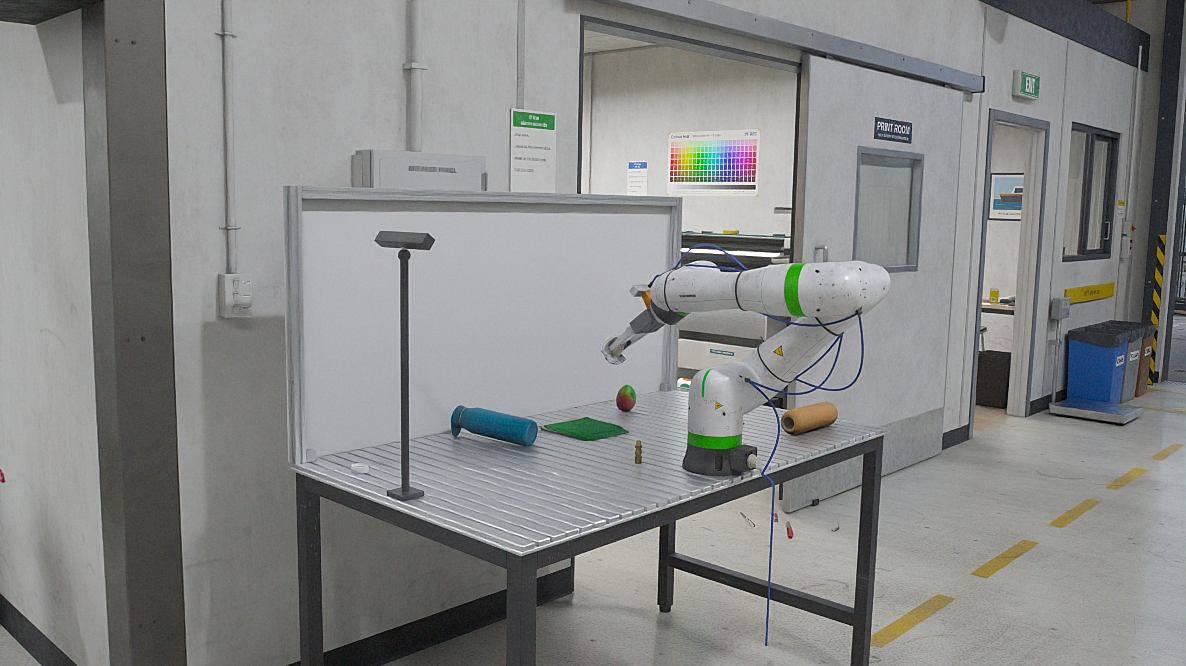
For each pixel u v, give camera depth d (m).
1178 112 8.387
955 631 3.443
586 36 7.357
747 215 7.216
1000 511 4.847
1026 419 7.037
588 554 4.159
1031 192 6.938
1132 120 8.341
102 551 2.611
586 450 2.625
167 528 2.577
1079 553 4.254
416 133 2.973
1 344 3.088
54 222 2.667
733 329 6.601
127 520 2.497
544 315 3.038
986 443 6.282
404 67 2.955
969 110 5.905
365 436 2.599
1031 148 6.924
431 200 2.643
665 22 3.812
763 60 4.339
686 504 2.267
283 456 2.805
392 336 2.631
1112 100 7.890
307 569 2.447
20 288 2.913
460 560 3.329
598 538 2.052
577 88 3.504
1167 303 8.628
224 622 2.721
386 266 2.594
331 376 2.505
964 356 6.204
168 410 2.548
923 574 3.987
